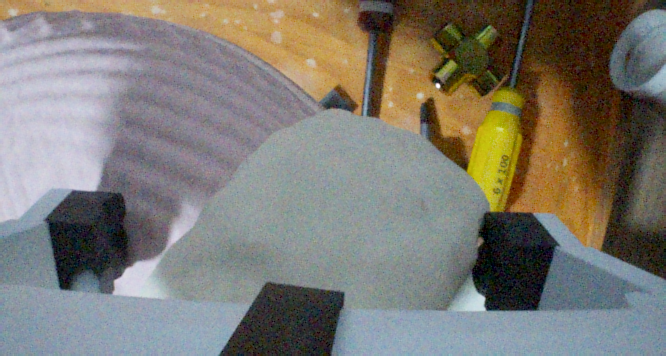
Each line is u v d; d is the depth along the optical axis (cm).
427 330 5.2
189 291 8.6
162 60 11.7
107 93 11.3
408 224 9.0
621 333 5.2
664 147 36.0
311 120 11.1
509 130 31.6
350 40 32.4
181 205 10.1
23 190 11.9
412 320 5.4
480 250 10.9
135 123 10.8
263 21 31.4
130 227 10.5
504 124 31.8
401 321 5.4
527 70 34.4
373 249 8.7
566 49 34.3
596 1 31.4
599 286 8.3
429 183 9.9
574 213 30.3
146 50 11.8
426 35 33.1
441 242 9.1
